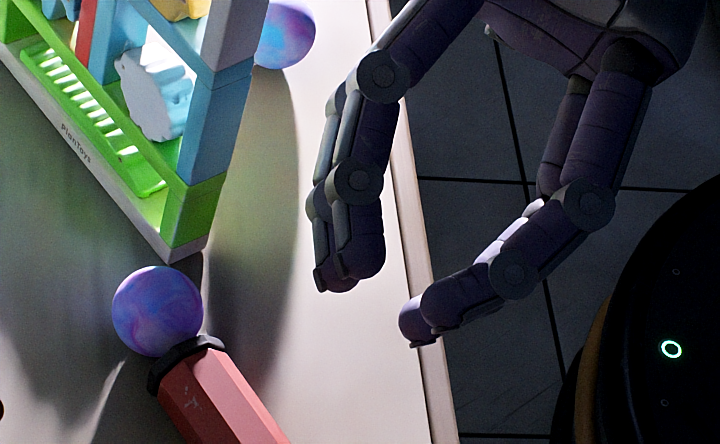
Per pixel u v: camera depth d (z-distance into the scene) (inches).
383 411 30.56
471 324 72.44
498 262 28.42
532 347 72.36
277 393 30.36
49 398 29.44
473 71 80.86
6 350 29.83
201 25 28.55
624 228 77.06
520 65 81.67
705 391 59.30
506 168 77.80
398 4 82.46
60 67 32.72
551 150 30.86
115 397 29.70
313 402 30.39
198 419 28.58
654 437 57.84
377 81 28.40
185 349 28.97
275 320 31.24
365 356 31.16
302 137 33.84
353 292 31.92
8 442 28.82
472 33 82.28
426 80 79.97
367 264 28.10
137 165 31.73
